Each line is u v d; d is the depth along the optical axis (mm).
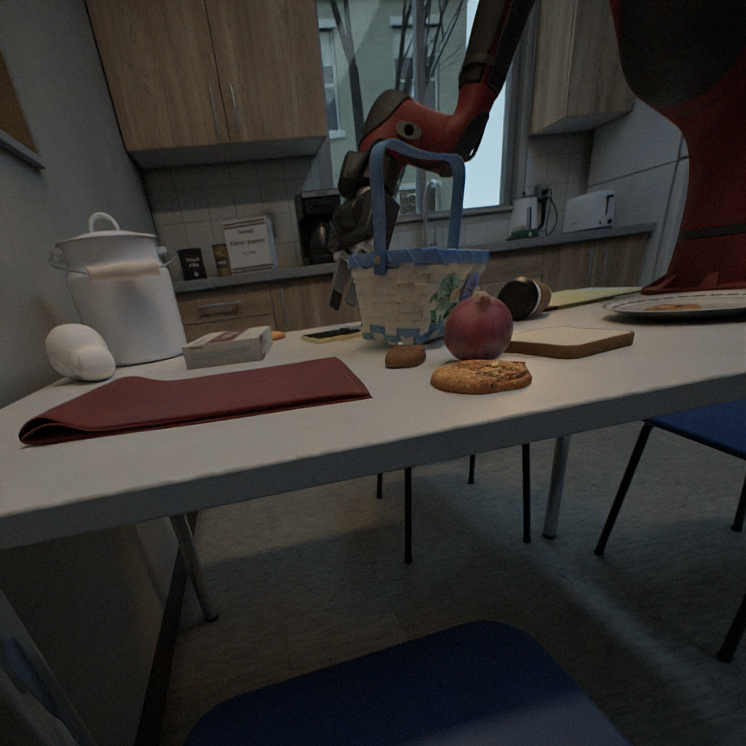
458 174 598
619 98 2191
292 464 265
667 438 1909
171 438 330
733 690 834
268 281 1984
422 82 2290
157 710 906
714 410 974
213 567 1420
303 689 433
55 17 1215
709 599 1047
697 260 662
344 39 5471
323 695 424
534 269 2215
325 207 2023
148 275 695
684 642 945
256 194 2283
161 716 922
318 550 1438
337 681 437
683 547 1233
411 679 429
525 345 450
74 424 355
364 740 378
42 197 866
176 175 2173
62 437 357
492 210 2565
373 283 552
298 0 1767
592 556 1244
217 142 1906
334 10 5336
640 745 763
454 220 622
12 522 242
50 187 920
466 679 421
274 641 1091
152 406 415
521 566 1241
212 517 1741
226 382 482
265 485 267
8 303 655
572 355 409
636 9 496
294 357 626
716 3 461
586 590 1124
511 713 385
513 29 675
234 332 736
